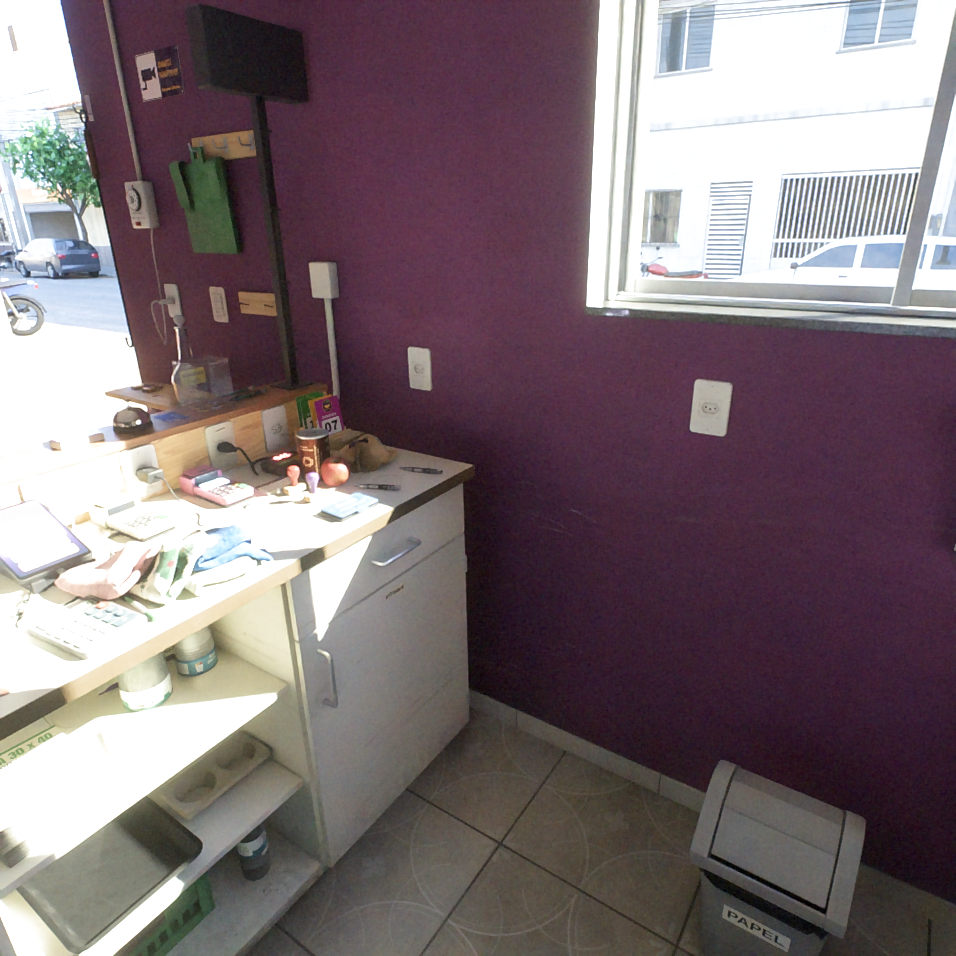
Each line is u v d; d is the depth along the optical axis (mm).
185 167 2046
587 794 1816
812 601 1403
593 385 1534
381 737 1588
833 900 1168
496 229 1548
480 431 1768
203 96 1960
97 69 2204
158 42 1995
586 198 1403
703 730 1666
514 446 1719
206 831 1314
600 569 1689
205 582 1087
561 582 1775
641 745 1798
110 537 1312
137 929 1142
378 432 1992
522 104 1417
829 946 1427
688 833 1696
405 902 1537
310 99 1737
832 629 1397
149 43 2019
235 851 1552
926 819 1413
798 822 1255
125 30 2063
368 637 1468
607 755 1872
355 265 1832
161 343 2512
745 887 1241
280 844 1568
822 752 1501
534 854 1648
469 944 1445
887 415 1213
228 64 1497
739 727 1604
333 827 1498
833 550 1345
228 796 1393
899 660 1340
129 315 2578
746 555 1454
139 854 1266
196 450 1573
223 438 1621
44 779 1042
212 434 1592
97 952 1098
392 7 1518
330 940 1459
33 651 963
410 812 1771
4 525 1200
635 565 1625
